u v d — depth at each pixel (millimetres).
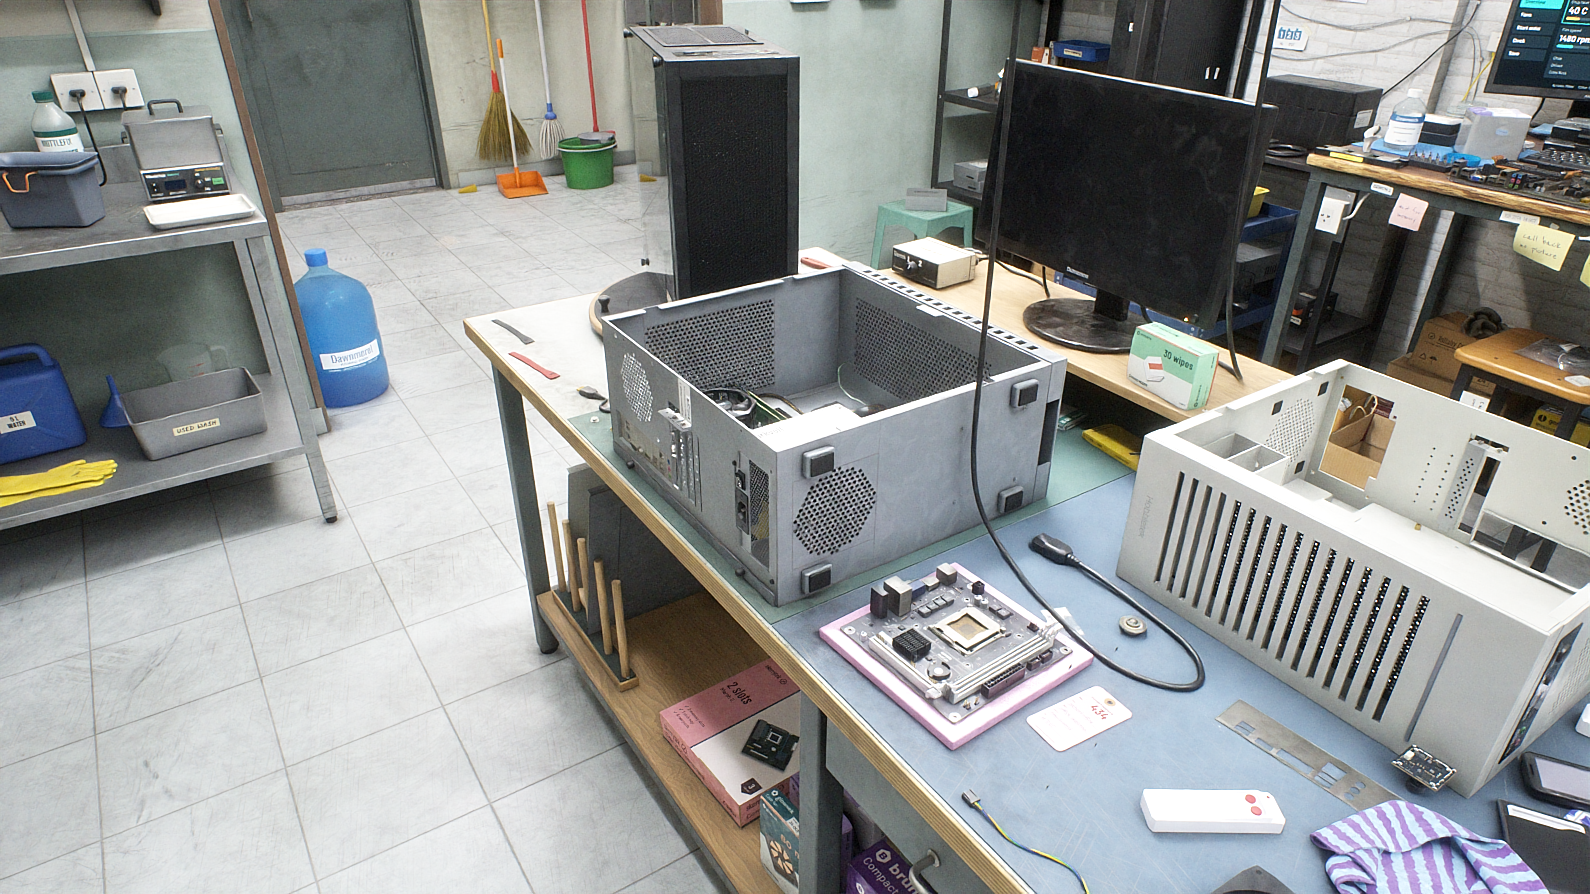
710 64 1407
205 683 2080
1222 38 3236
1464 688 828
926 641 989
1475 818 836
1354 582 886
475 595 2348
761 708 1710
